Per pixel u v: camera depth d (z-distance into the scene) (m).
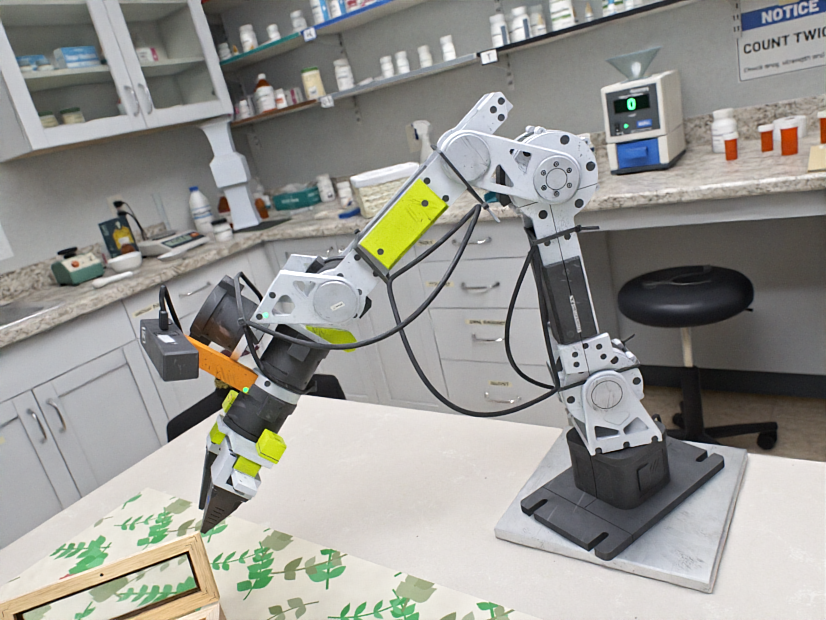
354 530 0.773
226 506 0.591
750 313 2.126
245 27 2.775
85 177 2.553
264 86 2.773
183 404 2.252
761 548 0.602
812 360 2.072
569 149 0.562
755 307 2.110
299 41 2.611
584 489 0.702
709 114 1.967
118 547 0.854
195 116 2.592
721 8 1.863
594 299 2.205
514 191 0.566
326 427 1.053
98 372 1.994
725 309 1.590
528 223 0.640
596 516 0.662
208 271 2.326
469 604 0.618
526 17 2.046
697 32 1.921
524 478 0.794
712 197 1.489
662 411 2.263
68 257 2.311
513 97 2.333
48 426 1.878
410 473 0.864
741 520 0.642
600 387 0.626
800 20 1.768
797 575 0.564
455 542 0.710
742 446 1.972
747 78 1.893
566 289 0.598
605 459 0.652
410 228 0.576
